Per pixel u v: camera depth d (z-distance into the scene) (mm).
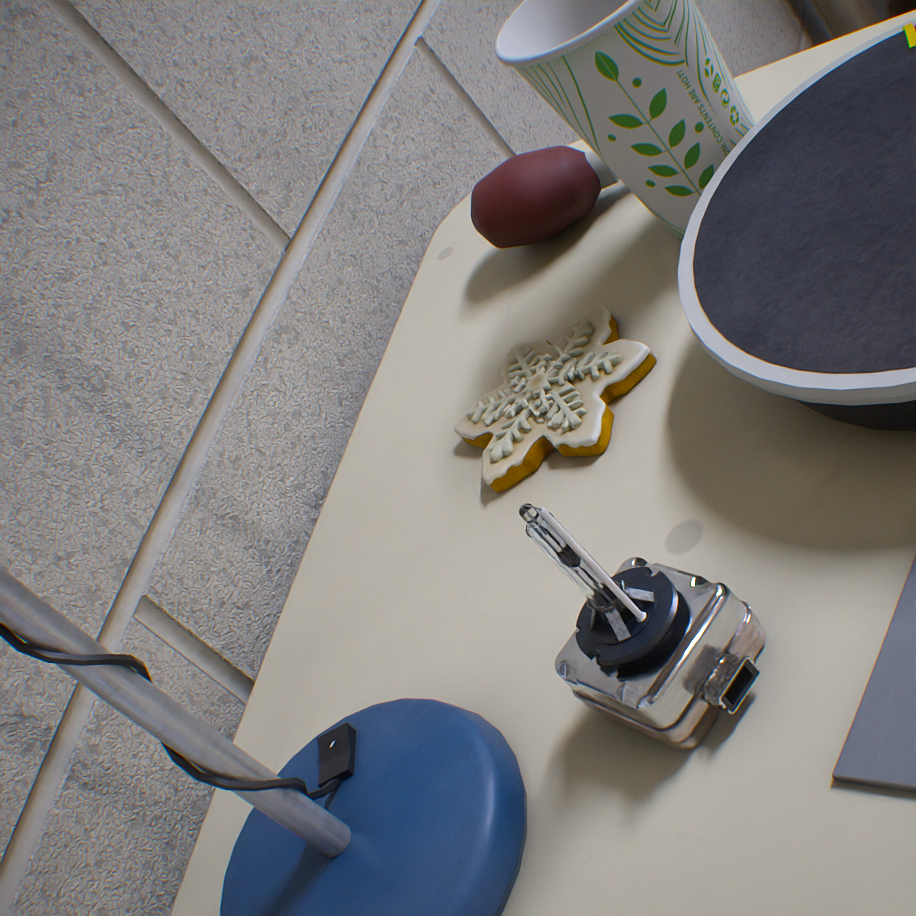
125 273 533
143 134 556
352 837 402
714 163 507
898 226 399
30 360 485
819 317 394
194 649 527
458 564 494
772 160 464
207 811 489
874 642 361
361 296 657
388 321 671
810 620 379
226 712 529
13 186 492
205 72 596
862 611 370
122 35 555
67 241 510
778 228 435
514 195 582
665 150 499
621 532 452
